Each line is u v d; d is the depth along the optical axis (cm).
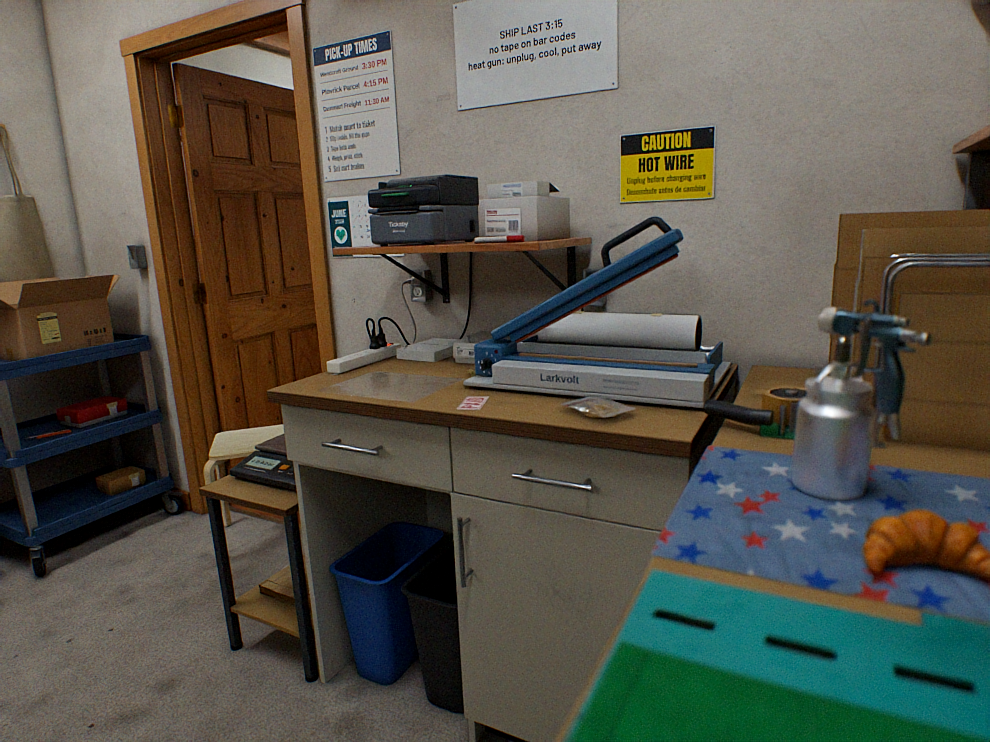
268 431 270.7
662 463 115.2
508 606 139.5
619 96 165.9
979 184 129.6
